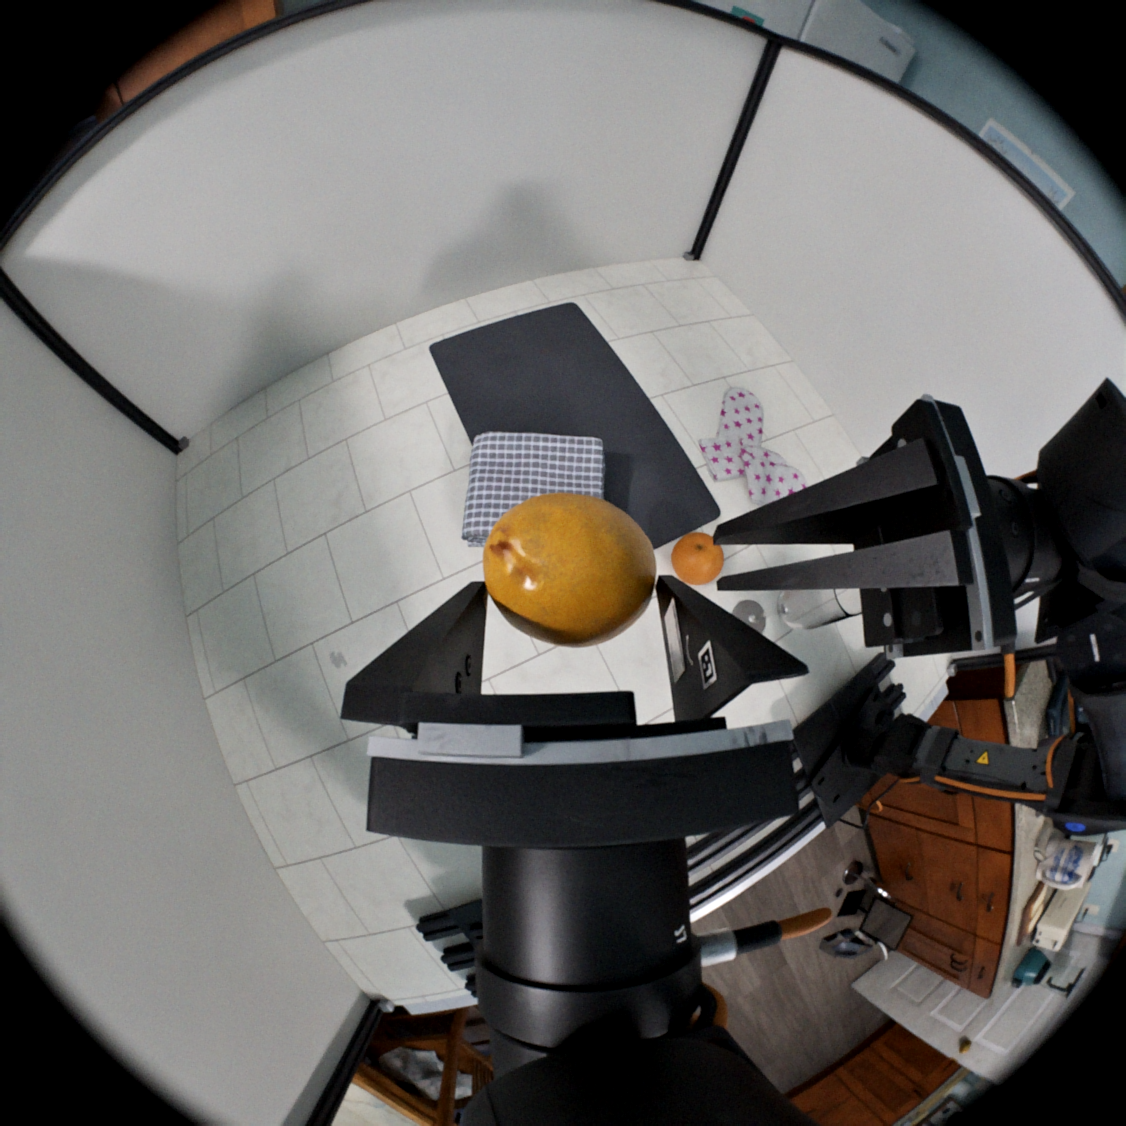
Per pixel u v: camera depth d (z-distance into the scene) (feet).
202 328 1.208
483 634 0.563
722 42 0.618
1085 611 0.254
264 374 1.756
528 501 0.540
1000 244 0.565
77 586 0.742
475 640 0.512
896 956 3.105
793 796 0.233
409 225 1.431
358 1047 0.679
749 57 0.698
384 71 0.552
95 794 0.506
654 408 1.963
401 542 1.689
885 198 0.941
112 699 0.790
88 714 0.631
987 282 0.756
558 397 1.928
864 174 0.931
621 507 1.804
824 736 1.510
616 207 1.802
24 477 0.441
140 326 0.896
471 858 1.380
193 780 1.063
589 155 1.375
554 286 2.177
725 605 1.746
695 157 1.496
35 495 0.515
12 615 0.353
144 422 1.307
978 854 1.834
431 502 1.746
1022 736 1.507
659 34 0.604
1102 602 0.210
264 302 1.352
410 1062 1.565
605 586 0.495
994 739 1.796
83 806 0.423
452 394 1.887
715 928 3.609
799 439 2.035
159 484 1.471
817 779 1.426
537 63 0.741
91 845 0.369
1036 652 1.107
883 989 2.573
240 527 1.629
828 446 2.052
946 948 1.944
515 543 0.486
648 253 2.285
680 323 2.179
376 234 1.385
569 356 2.007
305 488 1.711
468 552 1.705
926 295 1.114
